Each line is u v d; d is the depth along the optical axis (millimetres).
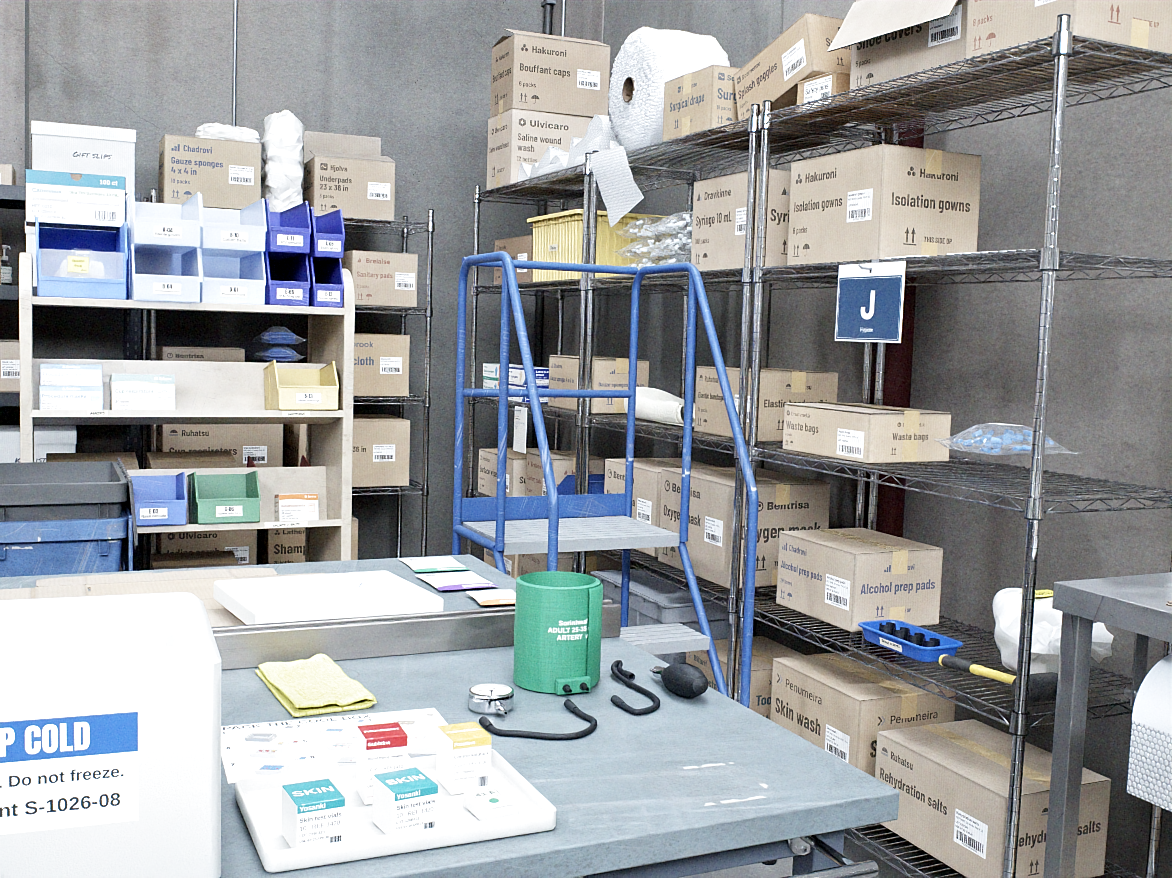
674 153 3925
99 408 3863
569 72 4968
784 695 3239
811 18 3129
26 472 3577
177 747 964
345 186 5301
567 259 4439
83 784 939
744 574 3285
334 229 4201
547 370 4879
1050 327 2298
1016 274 2957
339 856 1036
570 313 5937
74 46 5249
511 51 4891
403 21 5852
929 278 3545
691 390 3388
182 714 963
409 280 5401
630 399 3716
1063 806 2190
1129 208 2888
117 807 950
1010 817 2383
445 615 1763
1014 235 3233
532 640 1549
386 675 1607
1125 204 2898
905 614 3051
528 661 1555
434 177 5988
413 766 1245
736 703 1534
